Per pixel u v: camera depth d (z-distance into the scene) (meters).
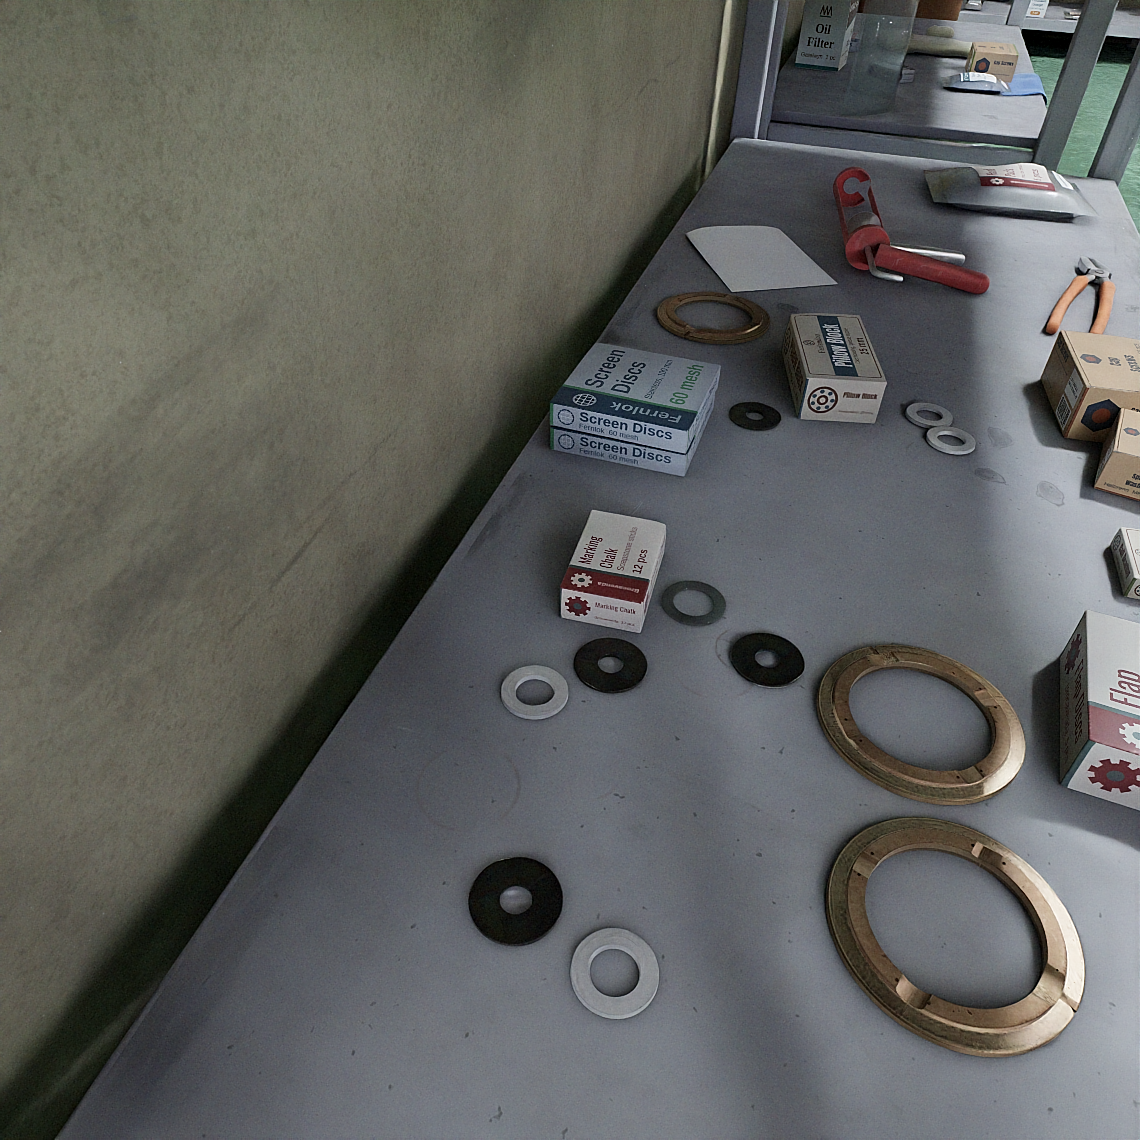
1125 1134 0.393
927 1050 0.418
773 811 0.516
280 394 0.511
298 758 0.632
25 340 0.341
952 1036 0.418
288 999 0.428
